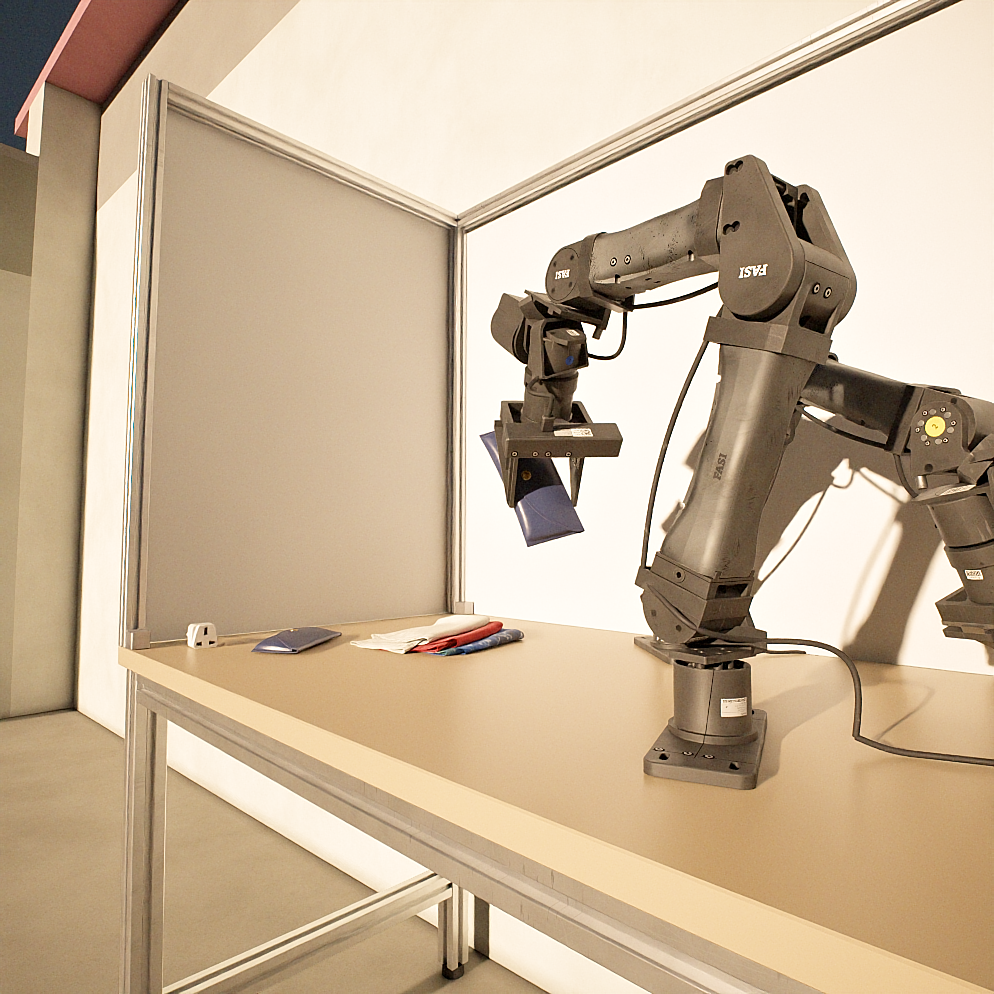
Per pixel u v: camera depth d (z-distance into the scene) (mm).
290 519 1213
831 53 952
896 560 872
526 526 775
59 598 3511
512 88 1522
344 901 1667
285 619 1197
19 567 3382
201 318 1112
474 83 1611
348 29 2011
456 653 940
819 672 817
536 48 1477
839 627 918
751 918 299
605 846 358
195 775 2472
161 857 975
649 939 358
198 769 2457
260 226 1195
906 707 645
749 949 299
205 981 1038
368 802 551
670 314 1134
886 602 878
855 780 450
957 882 313
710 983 327
